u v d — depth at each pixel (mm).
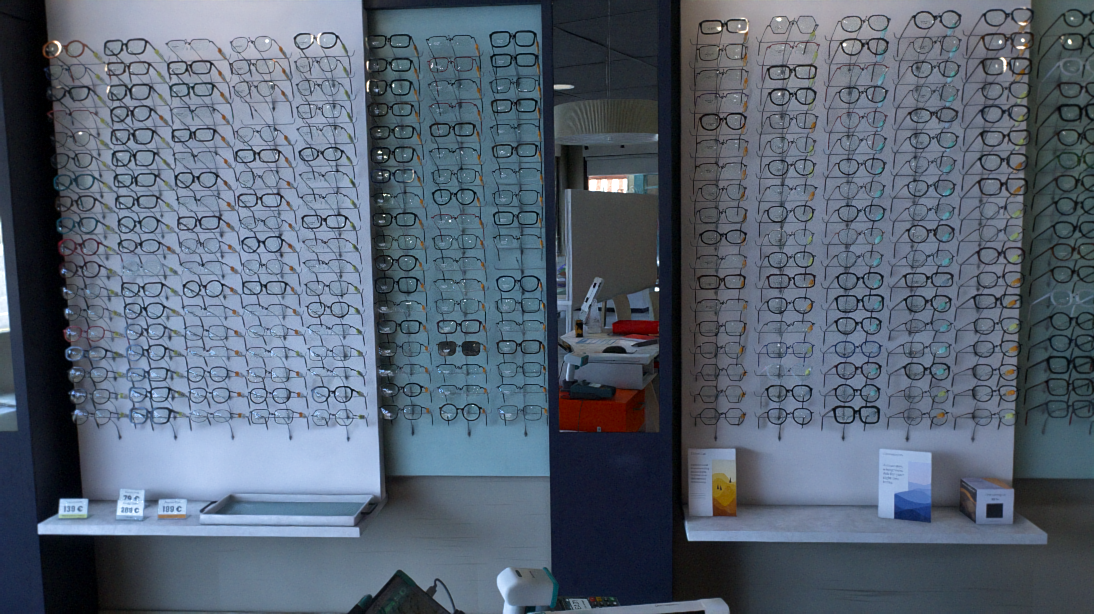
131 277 2537
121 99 2337
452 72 2462
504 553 2646
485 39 2445
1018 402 2442
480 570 2657
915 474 2334
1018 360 2430
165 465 2591
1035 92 2353
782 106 2343
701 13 2342
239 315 2466
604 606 1411
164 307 2402
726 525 2312
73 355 2429
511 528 2636
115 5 2457
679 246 2456
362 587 2691
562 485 2345
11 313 2410
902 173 2347
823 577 2581
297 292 2452
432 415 2547
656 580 2354
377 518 2664
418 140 2415
